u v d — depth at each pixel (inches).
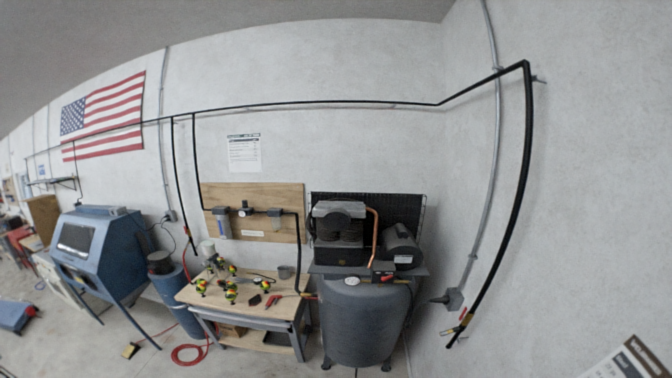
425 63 42.29
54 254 39.94
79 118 49.25
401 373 52.27
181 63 43.98
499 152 27.49
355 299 37.67
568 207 15.62
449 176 46.85
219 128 50.73
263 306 47.78
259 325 49.85
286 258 62.87
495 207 28.87
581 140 13.39
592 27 6.57
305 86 46.23
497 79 23.04
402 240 39.76
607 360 6.17
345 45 41.83
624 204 9.57
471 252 32.64
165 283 51.92
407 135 49.06
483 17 20.98
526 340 16.48
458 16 28.01
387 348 45.99
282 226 58.42
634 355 4.30
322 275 44.20
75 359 29.89
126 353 43.46
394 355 60.79
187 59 43.55
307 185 54.78
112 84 45.43
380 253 46.04
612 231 10.52
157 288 52.22
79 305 49.95
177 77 45.59
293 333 50.01
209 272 60.75
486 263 29.62
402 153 50.64
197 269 67.80
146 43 35.42
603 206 11.62
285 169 53.68
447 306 35.99
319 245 40.66
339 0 30.23
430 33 38.89
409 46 40.88
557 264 16.07
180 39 39.00
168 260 54.53
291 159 52.72
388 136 49.46
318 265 42.25
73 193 62.03
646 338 4.30
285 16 36.47
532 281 19.09
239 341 58.01
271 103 45.03
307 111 48.42
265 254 62.91
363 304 37.44
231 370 50.07
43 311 43.21
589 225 12.98
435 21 36.59
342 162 52.29
